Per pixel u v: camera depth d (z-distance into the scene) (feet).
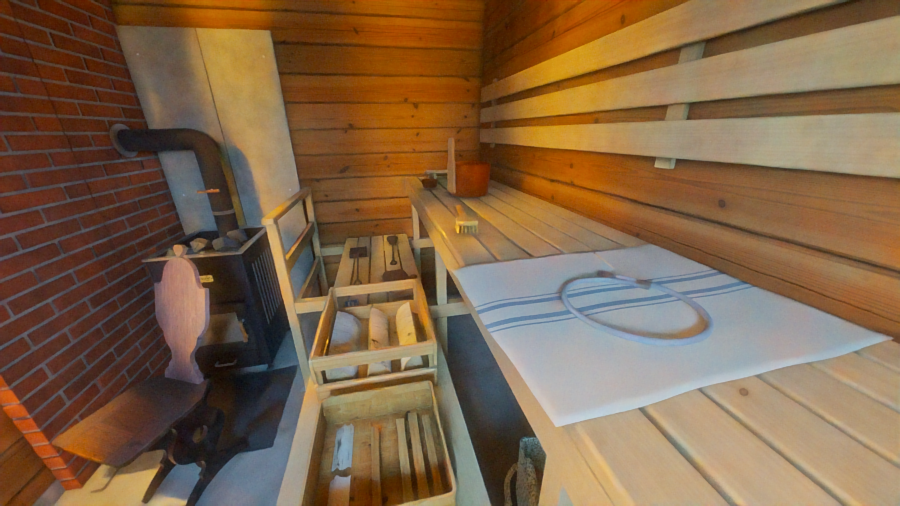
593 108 3.385
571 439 1.165
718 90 2.139
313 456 2.203
